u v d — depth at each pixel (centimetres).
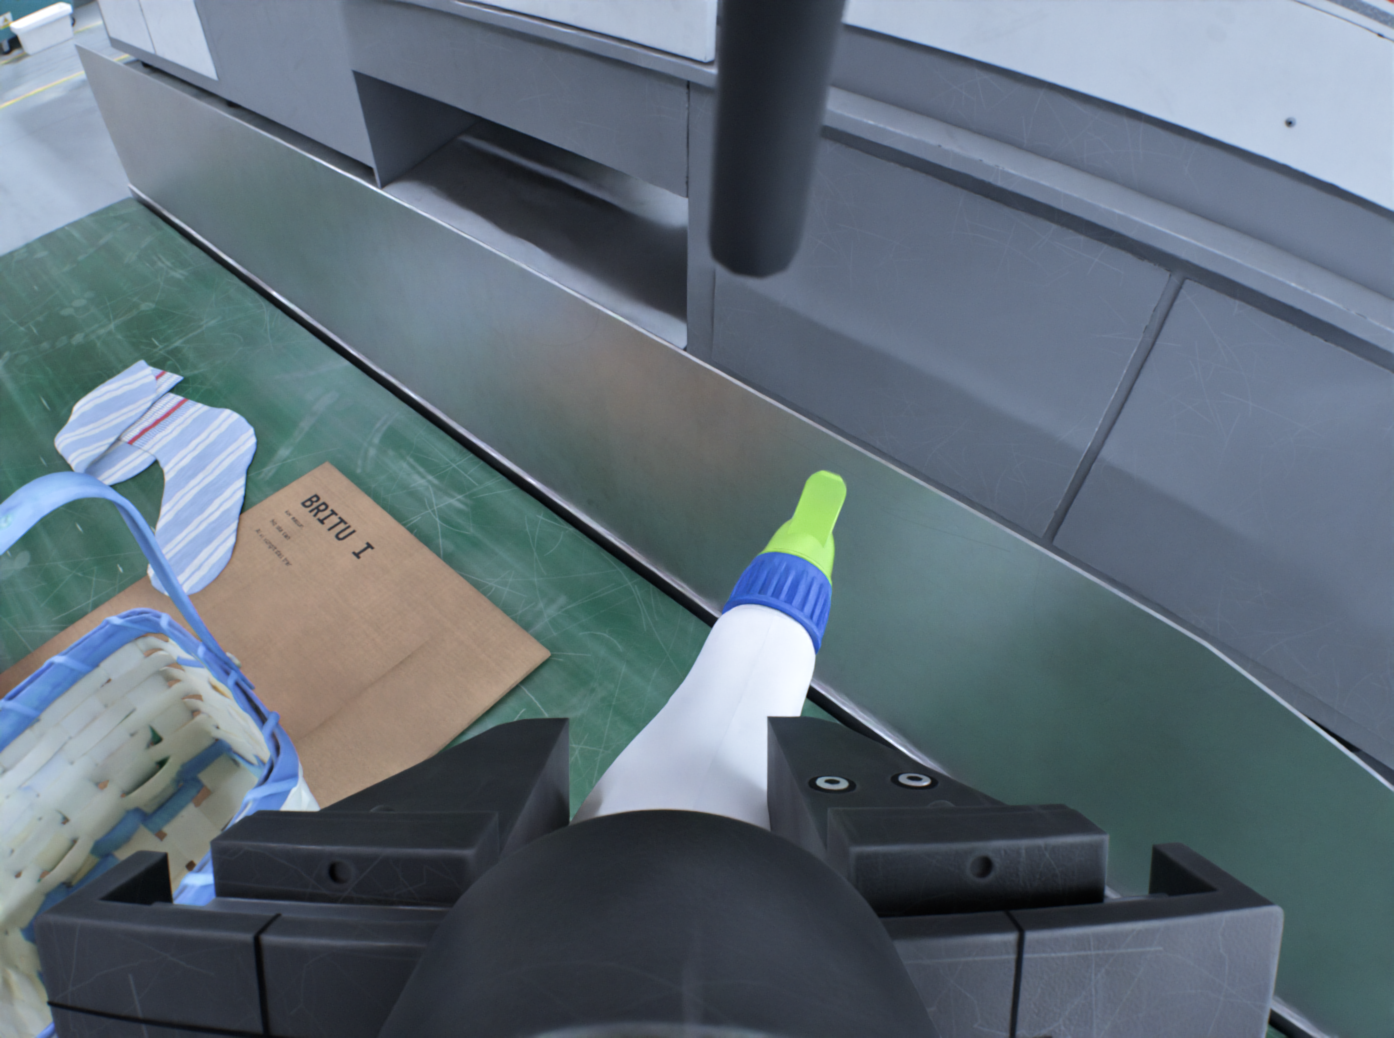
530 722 17.3
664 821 7.8
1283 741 27.0
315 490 56.8
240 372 66.8
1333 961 30.7
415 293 53.8
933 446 154.6
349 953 8.1
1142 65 90.8
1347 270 90.7
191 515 55.2
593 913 6.1
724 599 49.0
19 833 33.2
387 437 61.5
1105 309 116.1
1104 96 96.1
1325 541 111.2
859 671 43.4
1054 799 38.1
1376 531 104.8
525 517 56.1
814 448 35.5
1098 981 8.4
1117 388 122.1
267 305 73.9
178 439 60.5
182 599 30.1
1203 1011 8.5
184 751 39.4
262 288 75.6
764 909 6.4
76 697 34.7
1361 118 77.5
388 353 63.4
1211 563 127.1
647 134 158.6
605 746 44.5
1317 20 75.0
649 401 42.2
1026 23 97.1
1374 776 24.9
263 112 301.3
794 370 168.4
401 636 48.6
